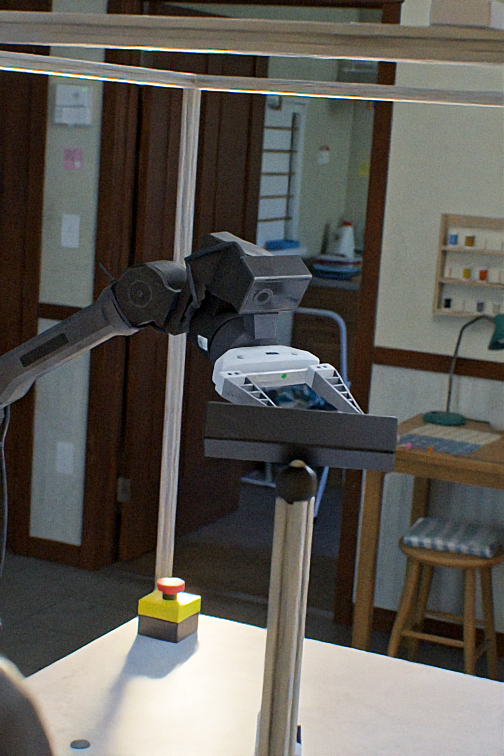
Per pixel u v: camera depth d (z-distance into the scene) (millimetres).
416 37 836
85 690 1923
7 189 5223
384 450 924
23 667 4327
